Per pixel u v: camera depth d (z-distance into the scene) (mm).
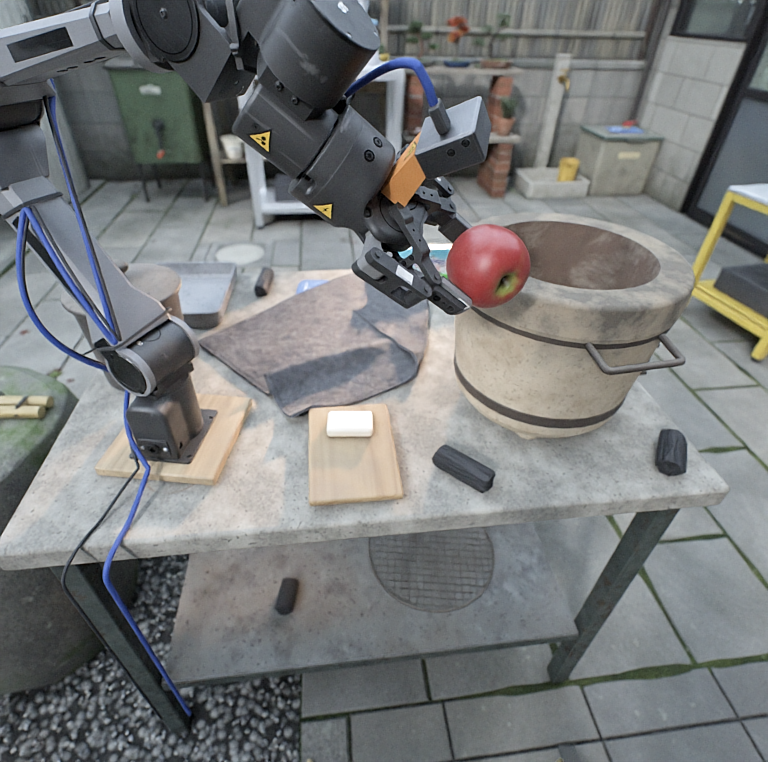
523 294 501
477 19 3418
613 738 949
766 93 2737
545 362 539
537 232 675
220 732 942
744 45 2847
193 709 970
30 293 2289
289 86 288
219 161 3132
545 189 3580
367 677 1021
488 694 1002
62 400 884
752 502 1412
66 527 529
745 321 1991
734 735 955
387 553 999
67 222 495
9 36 359
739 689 1020
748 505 1403
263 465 606
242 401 677
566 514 583
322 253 2732
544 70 3643
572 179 3645
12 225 484
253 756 914
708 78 3120
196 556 983
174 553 537
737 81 2939
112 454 594
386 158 335
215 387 725
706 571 1234
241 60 296
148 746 917
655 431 672
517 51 3573
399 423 672
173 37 301
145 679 775
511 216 679
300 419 674
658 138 3466
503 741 937
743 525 1348
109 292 512
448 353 810
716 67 3054
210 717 961
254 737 937
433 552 1003
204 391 717
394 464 589
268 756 914
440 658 1055
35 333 2021
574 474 606
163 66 335
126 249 2711
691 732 957
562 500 574
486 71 3262
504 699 994
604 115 3893
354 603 914
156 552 531
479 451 634
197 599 913
